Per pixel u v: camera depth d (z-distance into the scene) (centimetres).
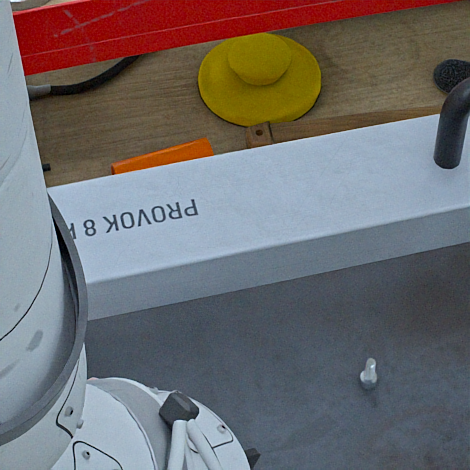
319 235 55.0
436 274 75.2
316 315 73.4
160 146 116.1
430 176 57.0
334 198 56.3
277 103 117.3
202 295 56.3
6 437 31.5
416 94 120.0
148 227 55.3
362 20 126.9
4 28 25.2
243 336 72.6
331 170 57.3
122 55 80.3
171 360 71.6
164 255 54.3
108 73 121.1
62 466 40.4
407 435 68.2
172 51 124.2
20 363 31.3
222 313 73.6
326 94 120.1
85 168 114.5
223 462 49.3
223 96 118.1
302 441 68.1
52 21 76.5
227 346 72.1
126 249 54.6
